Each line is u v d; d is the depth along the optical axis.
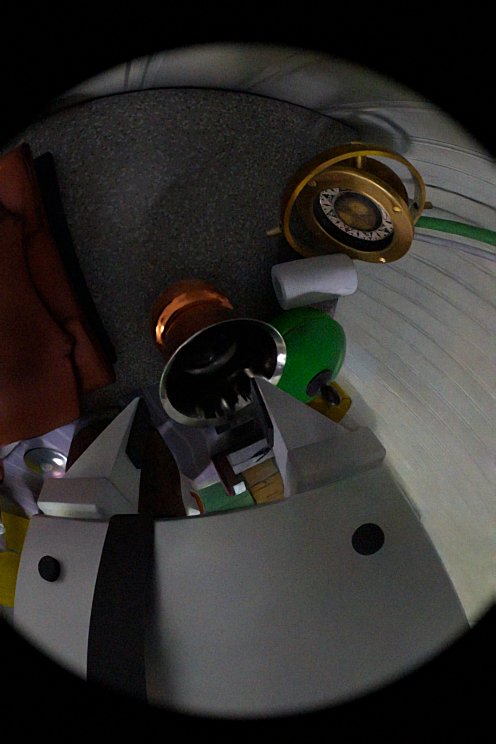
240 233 0.172
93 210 0.108
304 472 0.052
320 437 0.064
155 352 0.214
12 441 0.124
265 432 0.084
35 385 0.124
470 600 0.350
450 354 0.579
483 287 0.384
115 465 0.063
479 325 0.441
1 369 0.099
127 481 0.068
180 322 0.128
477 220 0.259
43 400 0.131
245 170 0.133
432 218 0.220
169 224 0.143
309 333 0.187
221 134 0.104
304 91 0.069
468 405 0.542
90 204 0.104
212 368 0.183
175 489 0.202
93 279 0.142
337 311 1.063
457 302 0.494
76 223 0.107
